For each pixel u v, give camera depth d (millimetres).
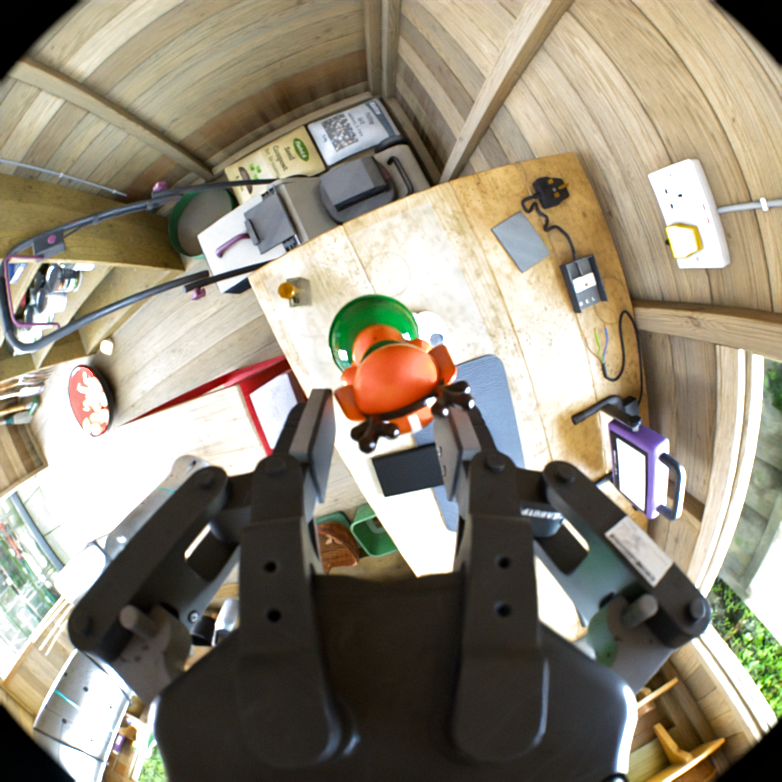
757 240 156
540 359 449
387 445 476
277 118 895
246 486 71
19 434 1187
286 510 60
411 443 477
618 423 412
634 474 381
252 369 1145
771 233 129
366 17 468
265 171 969
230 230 868
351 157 1062
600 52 181
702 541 362
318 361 437
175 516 54
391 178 982
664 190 249
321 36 521
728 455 284
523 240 393
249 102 718
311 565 54
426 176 1099
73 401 1173
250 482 72
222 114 705
